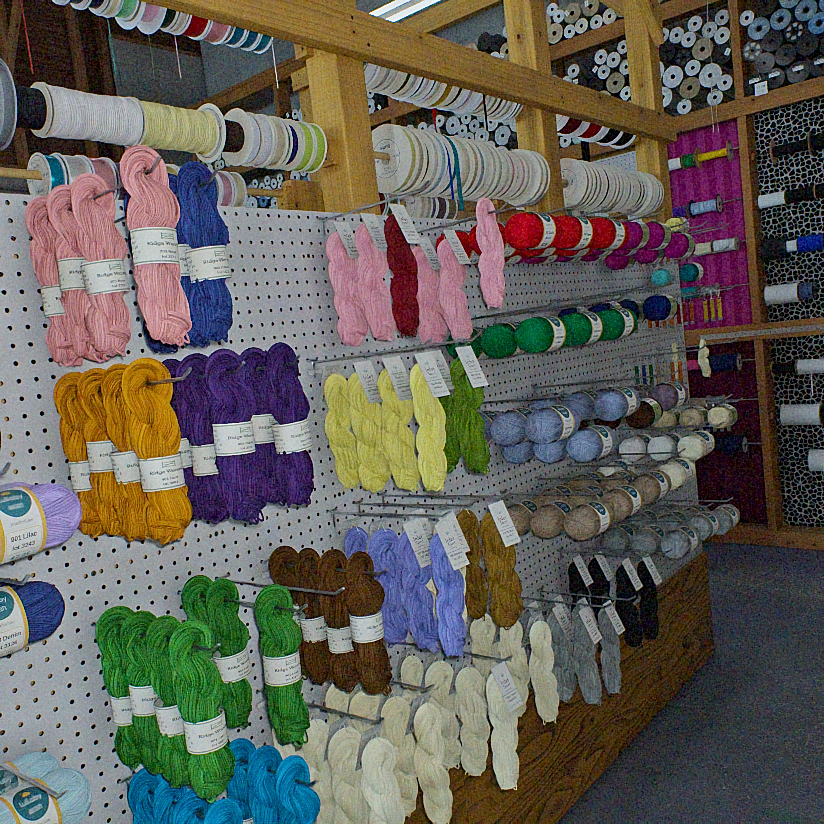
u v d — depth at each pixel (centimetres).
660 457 243.9
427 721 134.9
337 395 151.6
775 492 435.1
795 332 413.7
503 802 200.3
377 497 170.0
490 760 196.6
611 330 197.2
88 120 124.4
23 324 114.2
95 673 121.0
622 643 253.3
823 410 412.6
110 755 122.5
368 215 151.8
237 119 149.1
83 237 104.3
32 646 113.9
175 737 108.9
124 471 106.2
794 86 397.0
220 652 126.6
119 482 106.9
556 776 220.2
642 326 274.5
